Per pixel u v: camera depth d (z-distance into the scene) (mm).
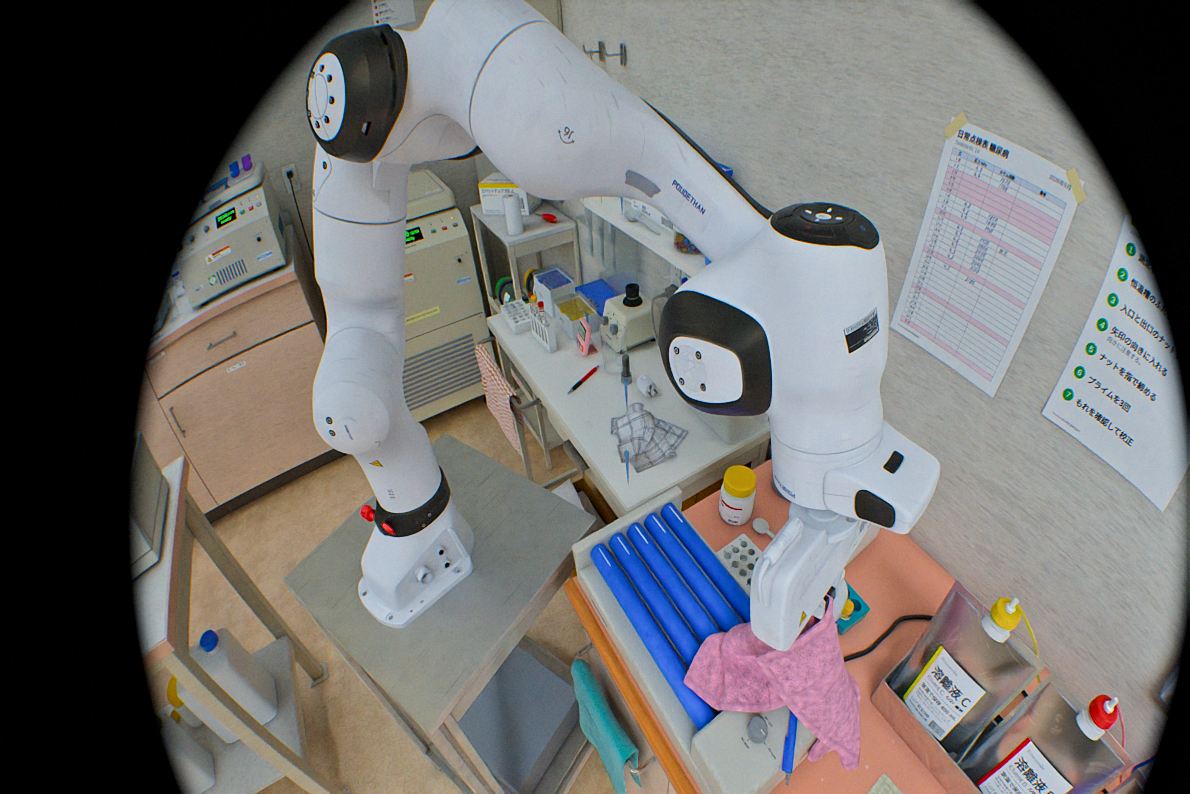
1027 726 532
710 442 1126
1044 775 516
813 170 826
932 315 740
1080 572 663
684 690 652
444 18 329
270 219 1579
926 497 331
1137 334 491
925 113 624
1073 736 482
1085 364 567
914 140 655
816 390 313
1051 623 732
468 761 803
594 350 1366
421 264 1948
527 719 1283
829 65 715
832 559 422
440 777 1415
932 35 562
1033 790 532
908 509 322
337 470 2252
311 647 1666
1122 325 506
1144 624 587
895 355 829
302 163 1978
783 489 384
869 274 276
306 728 1481
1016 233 585
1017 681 536
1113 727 671
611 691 965
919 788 651
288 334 1821
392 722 1513
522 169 366
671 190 417
